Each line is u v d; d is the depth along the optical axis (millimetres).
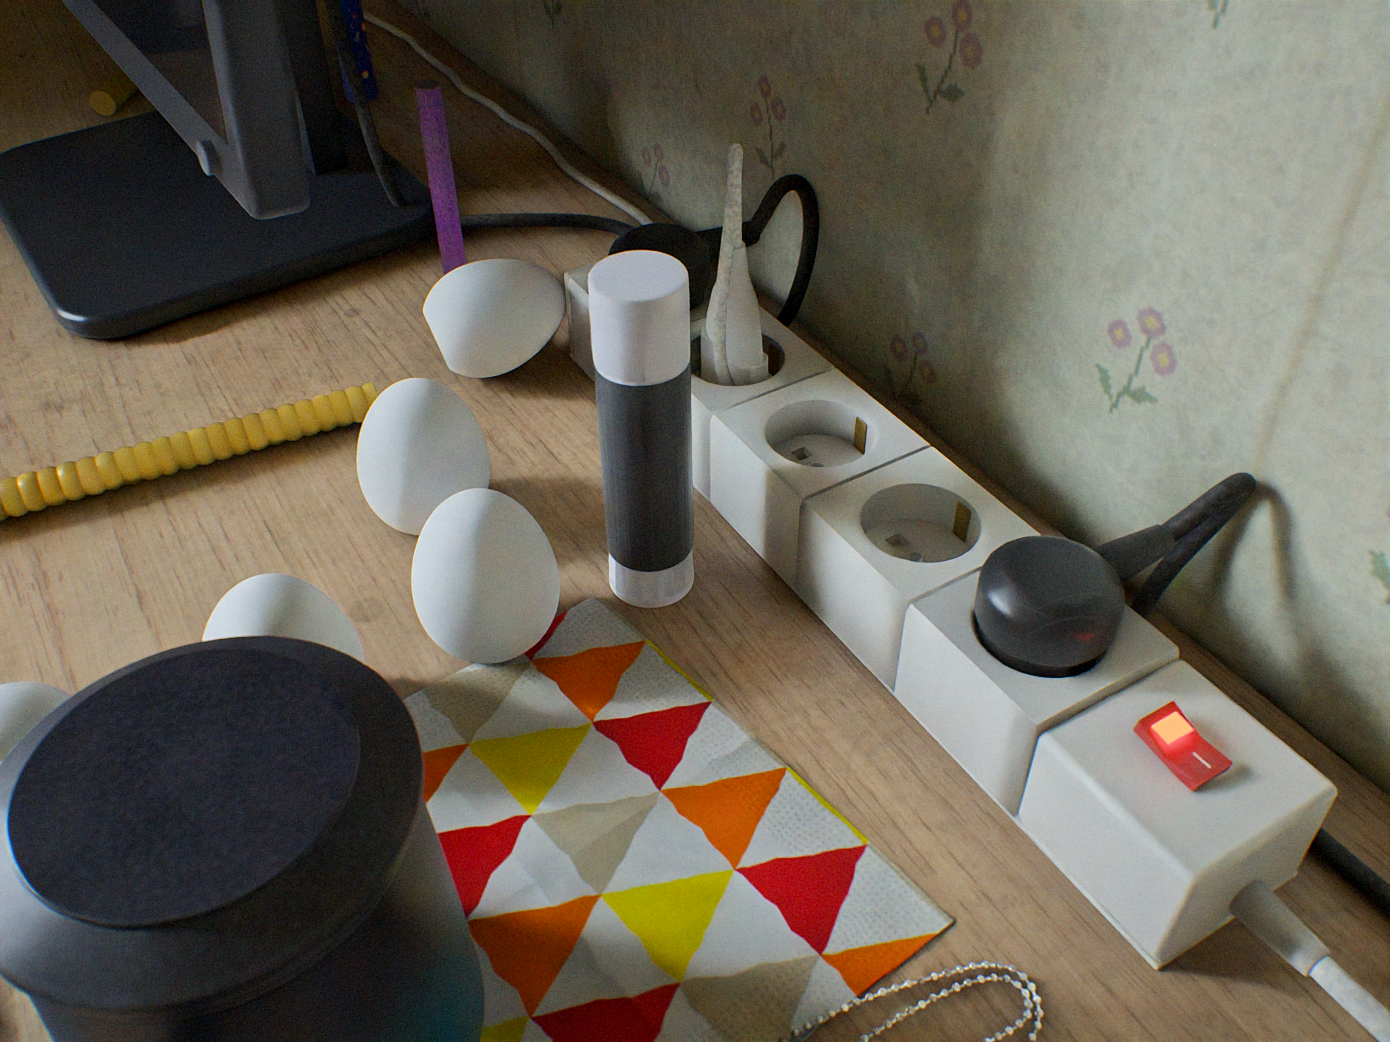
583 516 475
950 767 386
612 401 384
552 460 501
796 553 431
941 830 369
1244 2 330
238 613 361
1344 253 331
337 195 643
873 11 460
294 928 229
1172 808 324
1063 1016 325
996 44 413
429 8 861
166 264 594
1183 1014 325
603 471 410
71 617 438
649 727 398
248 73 396
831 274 546
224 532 471
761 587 446
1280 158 337
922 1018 326
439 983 279
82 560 460
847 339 553
